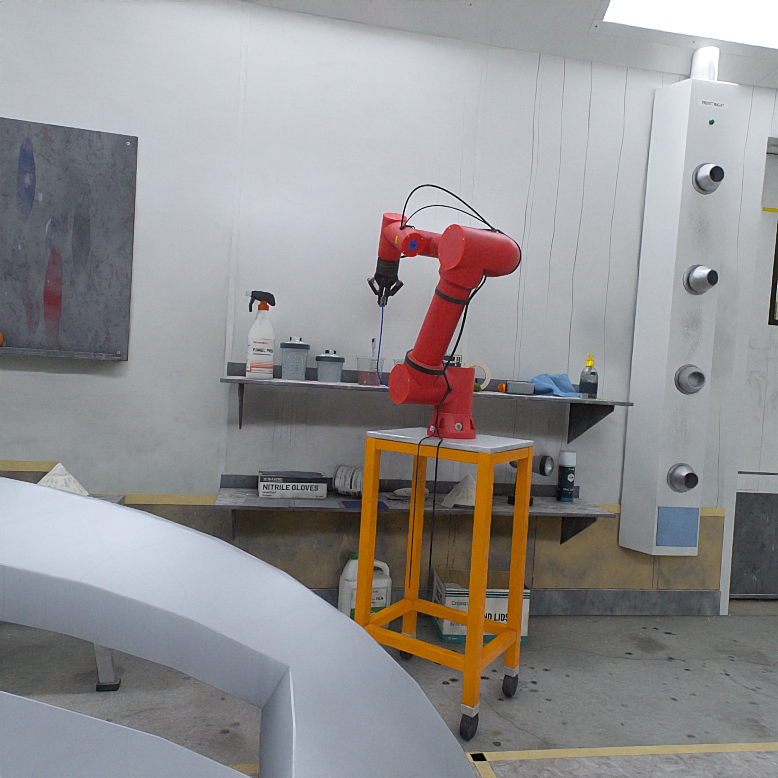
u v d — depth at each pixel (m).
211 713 1.803
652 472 2.631
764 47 2.670
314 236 2.460
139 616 0.281
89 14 2.284
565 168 2.643
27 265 2.264
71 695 1.860
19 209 2.252
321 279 2.472
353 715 0.294
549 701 1.991
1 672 1.971
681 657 2.387
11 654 2.086
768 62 2.720
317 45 2.435
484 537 1.727
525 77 2.594
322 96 2.445
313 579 2.509
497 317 2.614
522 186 2.611
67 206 2.280
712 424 2.819
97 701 1.835
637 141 2.698
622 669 2.249
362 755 0.264
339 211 2.475
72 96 2.283
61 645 2.163
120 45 2.306
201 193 2.376
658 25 2.570
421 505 2.185
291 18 2.413
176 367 2.384
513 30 2.529
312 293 2.468
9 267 2.254
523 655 2.300
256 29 2.391
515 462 2.439
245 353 2.429
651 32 2.582
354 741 0.271
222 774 0.204
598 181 2.672
